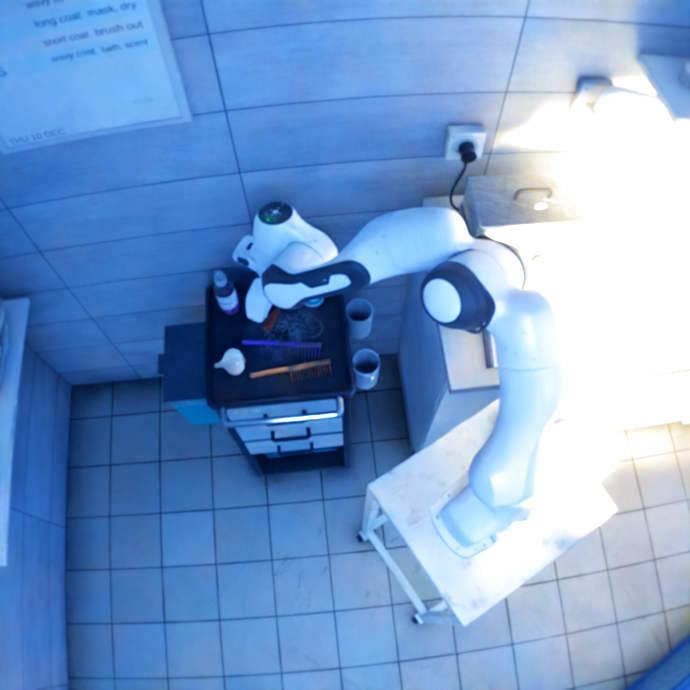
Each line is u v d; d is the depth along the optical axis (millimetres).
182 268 1698
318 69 1104
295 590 2048
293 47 1048
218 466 2236
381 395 2343
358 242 1017
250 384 1463
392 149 1340
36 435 2004
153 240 1558
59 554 2046
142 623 1997
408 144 1329
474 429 1358
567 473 936
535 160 1408
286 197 1463
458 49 1081
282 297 1135
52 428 2144
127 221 1469
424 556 1245
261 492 2194
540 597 2015
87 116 1114
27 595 1754
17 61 954
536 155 1390
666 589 2001
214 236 1577
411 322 1924
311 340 1508
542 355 867
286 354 1494
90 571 2072
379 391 2349
